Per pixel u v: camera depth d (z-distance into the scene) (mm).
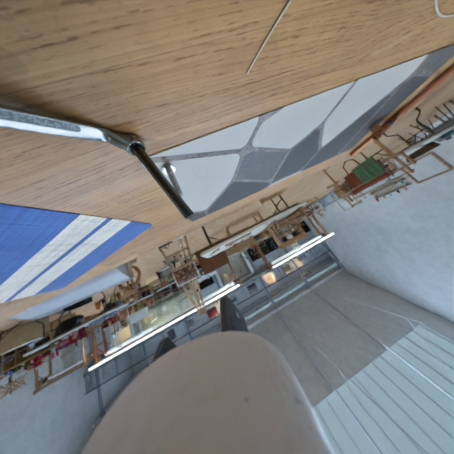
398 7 125
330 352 7299
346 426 5276
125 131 111
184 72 97
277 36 103
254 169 260
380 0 114
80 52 71
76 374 8785
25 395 6764
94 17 65
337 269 11714
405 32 152
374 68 177
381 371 6082
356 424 5233
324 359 7150
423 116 3371
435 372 5560
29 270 213
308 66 134
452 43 206
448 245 5617
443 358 5779
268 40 103
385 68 187
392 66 189
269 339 9012
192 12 77
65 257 227
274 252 12331
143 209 213
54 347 4157
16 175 104
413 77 235
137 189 171
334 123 248
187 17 77
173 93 104
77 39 68
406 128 3637
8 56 64
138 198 186
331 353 7249
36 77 72
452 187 4931
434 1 136
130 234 260
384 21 130
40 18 60
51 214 145
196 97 114
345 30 121
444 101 3080
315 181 4182
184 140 143
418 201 5842
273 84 134
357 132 335
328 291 10356
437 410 4873
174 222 306
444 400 4983
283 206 5521
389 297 8472
